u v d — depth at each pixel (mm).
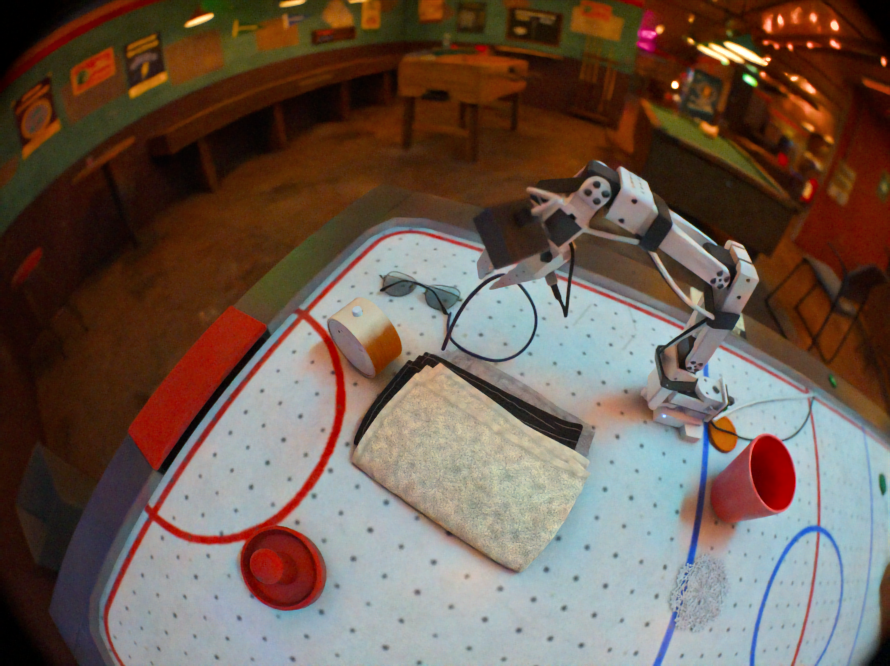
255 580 250
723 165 1527
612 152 3437
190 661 160
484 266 350
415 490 323
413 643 237
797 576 217
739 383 449
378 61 3444
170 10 1070
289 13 2316
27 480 333
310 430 380
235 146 2893
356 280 546
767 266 2247
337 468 354
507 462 327
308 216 2093
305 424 384
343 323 370
